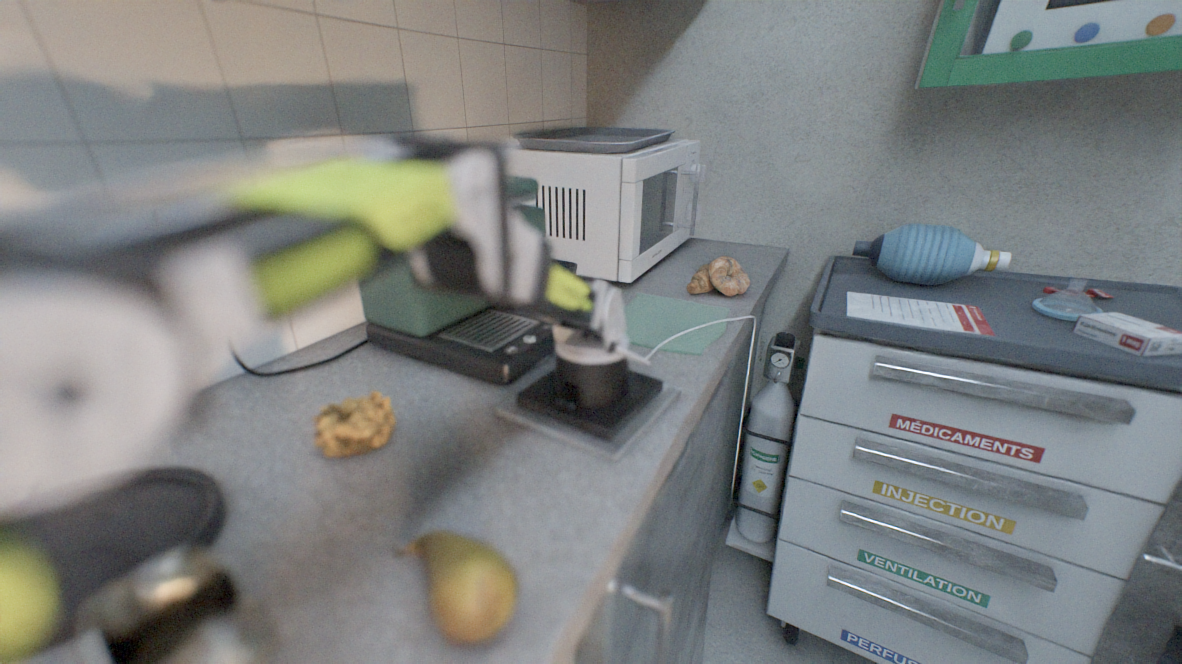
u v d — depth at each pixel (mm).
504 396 731
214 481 548
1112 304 1086
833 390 1056
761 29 1293
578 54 1447
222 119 711
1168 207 1130
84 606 442
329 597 453
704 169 1345
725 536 1732
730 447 1431
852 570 1179
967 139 1205
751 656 1391
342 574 472
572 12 1386
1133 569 956
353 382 765
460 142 347
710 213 1487
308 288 223
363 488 567
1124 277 1187
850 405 1053
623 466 598
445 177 292
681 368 809
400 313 797
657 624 741
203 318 192
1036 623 1057
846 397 1050
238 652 308
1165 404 864
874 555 1144
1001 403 946
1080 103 1124
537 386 706
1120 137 1120
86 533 504
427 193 280
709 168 1447
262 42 740
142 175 652
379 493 559
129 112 635
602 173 1062
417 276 394
